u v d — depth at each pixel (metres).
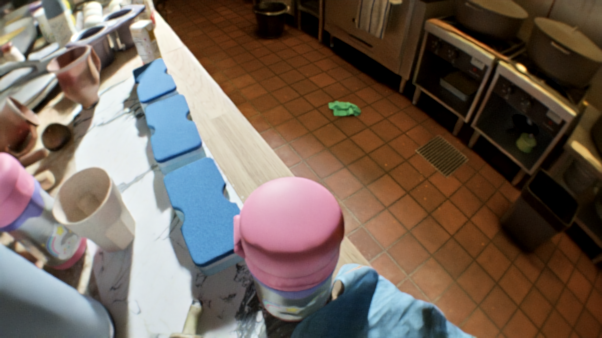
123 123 0.489
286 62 2.280
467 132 1.759
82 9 1.028
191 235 0.310
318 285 0.199
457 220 1.352
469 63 1.400
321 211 0.181
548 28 1.028
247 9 3.088
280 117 1.847
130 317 0.280
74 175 0.298
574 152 1.048
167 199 0.384
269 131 1.768
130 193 0.390
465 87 1.726
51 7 0.553
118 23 0.605
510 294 1.082
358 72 2.180
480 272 1.168
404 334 0.245
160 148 0.395
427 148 1.666
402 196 1.458
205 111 0.503
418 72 1.765
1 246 0.154
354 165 1.591
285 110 1.891
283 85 2.071
